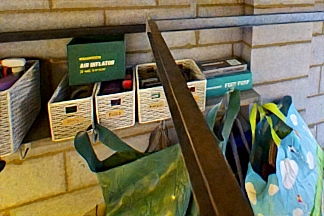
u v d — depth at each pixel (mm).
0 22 885
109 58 907
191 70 1171
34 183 1002
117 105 830
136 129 1132
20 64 858
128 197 812
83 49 870
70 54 857
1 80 785
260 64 1217
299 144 975
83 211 1093
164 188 785
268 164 1093
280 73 1273
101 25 1013
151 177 809
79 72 876
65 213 1065
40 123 866
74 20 973
